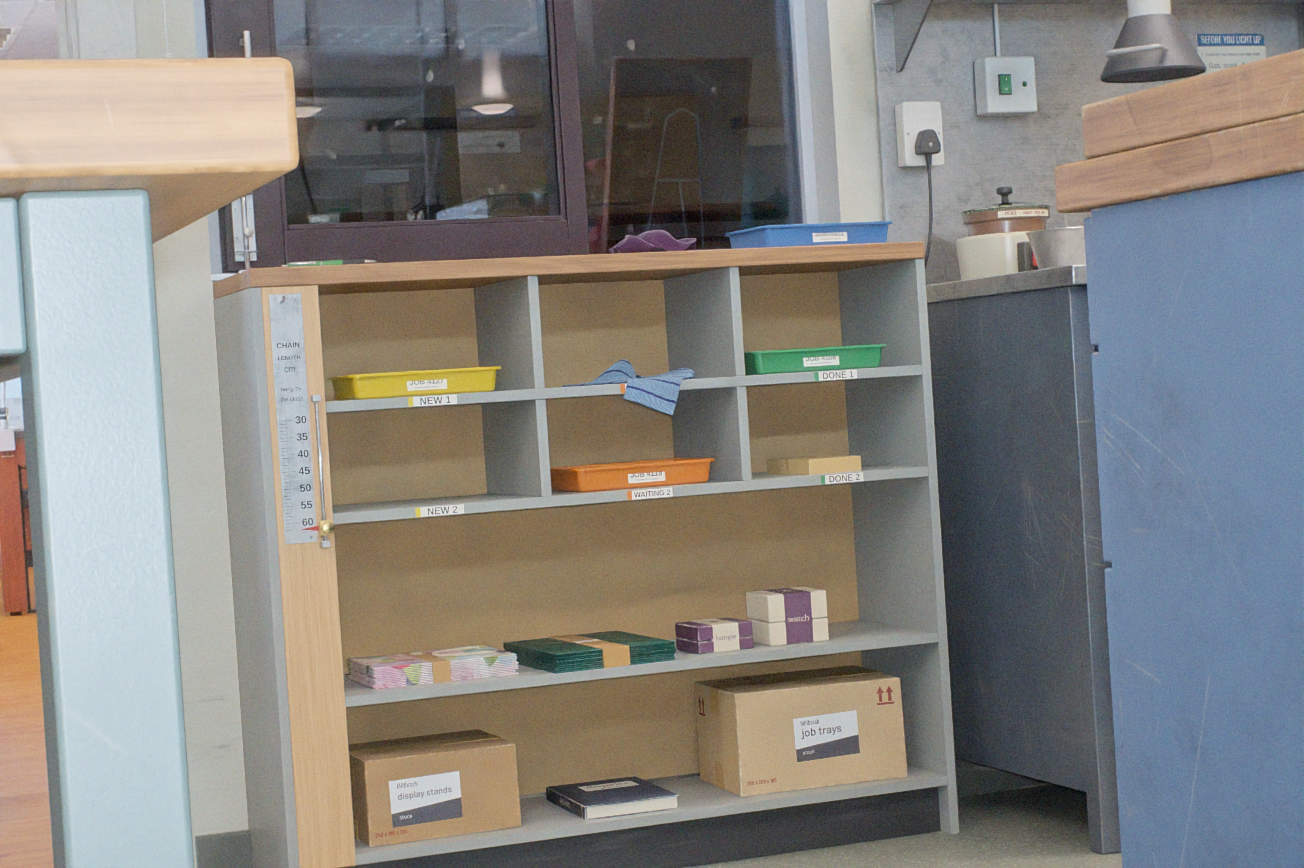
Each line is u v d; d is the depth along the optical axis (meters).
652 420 3.898
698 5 4.059
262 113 0.703
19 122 0.678
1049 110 4.165
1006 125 4.133
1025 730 3.733
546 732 3.829
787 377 3.668
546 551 3.830
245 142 0.701
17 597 9.410
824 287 4.014
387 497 3.735
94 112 0.685
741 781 3.687
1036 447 3.642
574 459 3.849
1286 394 1.909
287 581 3.380
